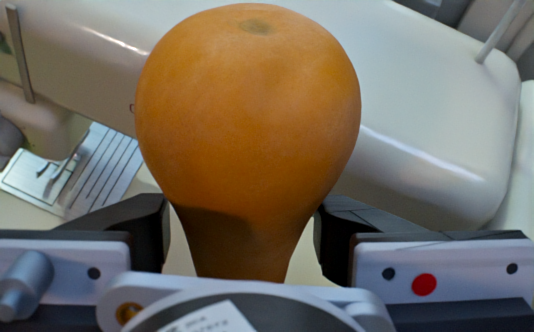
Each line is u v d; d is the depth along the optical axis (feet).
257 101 0.487
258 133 0.488
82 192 1.314
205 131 0.483
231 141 0.485
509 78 0.920
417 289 0.433
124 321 0.346
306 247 1.410
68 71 0.819
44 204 1.272
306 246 1.411
